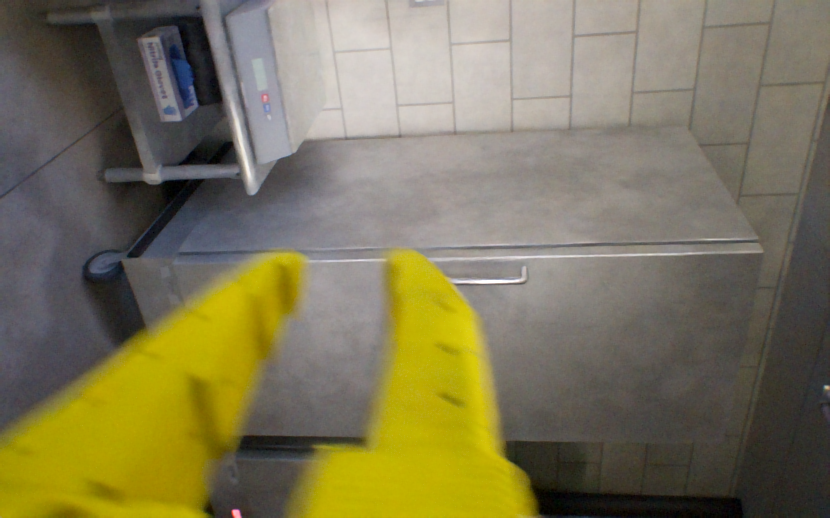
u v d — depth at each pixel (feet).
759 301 8.792
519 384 6.082
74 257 6.170
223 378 0.314
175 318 0.328
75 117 6.224
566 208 5.961
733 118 7.582
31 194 5.623
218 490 7.533
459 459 0.197
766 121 7.557
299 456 7.033
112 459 0.244
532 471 10.970
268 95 5.962
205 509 8.733
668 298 5.419
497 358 5.953
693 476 10.603
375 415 0.263
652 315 5.523
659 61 7.351
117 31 5.761
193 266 5.810
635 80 7.488
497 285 5.546
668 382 5.870
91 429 0.261
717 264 5.205
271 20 5.723
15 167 5.444
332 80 7.896
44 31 5.823
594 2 7.112
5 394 5.287
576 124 7.831
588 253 5.317
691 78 7.406
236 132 5.944
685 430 6.139
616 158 6.738
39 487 0.229
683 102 7.553
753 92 7.407
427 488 0.184
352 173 7.049
